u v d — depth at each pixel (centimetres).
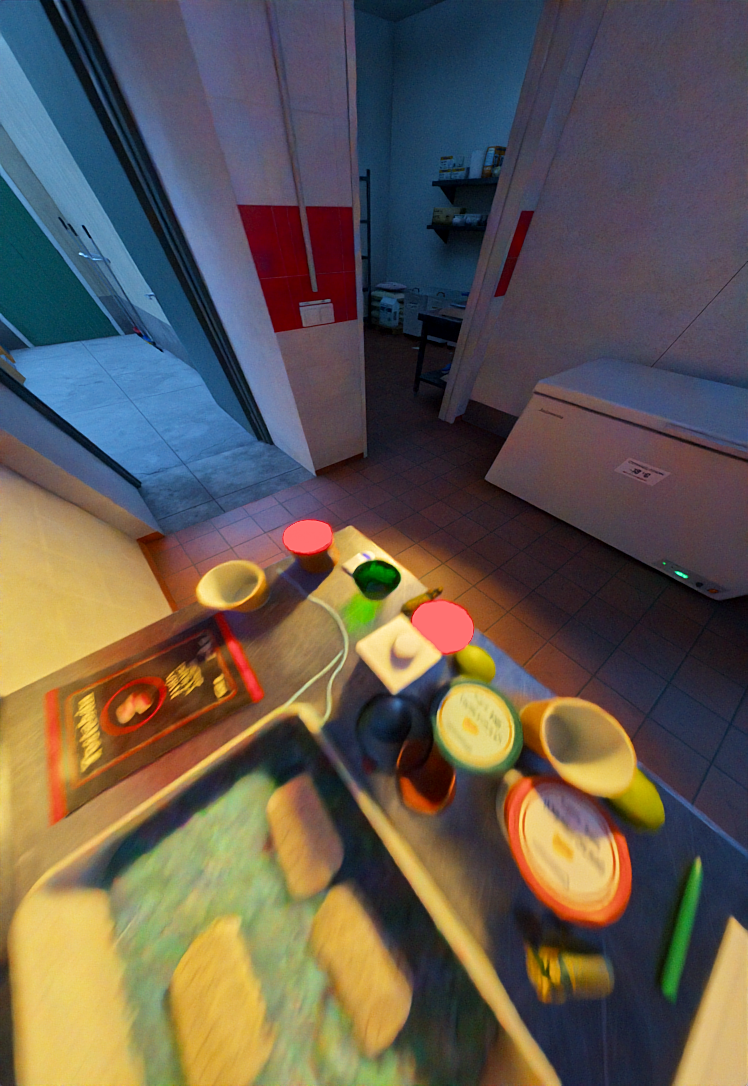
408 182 351.9
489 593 141.0
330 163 89.6
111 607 91.2
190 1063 23.8
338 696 45.9
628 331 145.9
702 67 94.1
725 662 119.8
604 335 153.6
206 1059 23.6
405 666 32.5
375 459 217.4
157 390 299.0
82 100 97.6
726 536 115.3
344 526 170.6
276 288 106.0
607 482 136.0
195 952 27.2
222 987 25.8
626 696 111.1
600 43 104.0
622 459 125.0
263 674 48.0
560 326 164.9
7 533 76.4
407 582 60.2
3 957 28.7
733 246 110.2
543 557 156.1
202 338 168.7
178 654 48.5
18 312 362.6
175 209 112.3
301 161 85.7
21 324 371.0
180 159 90.9
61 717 42.8
